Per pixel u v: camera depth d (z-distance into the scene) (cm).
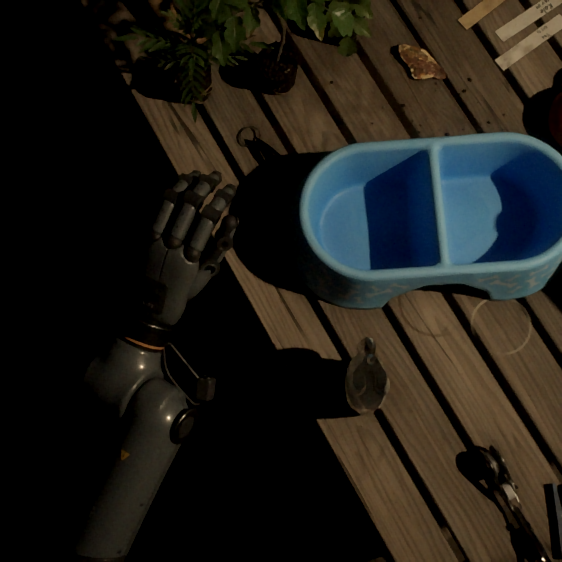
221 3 78.1
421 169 93.6
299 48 103.7
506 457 91.4
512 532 89.5
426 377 145.8
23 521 169.0
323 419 92.9
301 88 102.4
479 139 91.4
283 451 170.6
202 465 170.3
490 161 95.4
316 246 89.1
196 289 90.1
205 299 178.5
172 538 167.2
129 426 89.0
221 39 85.5
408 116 101.1
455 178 98.2
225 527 167.4
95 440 172.5
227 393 173.5
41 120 189.4
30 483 170.6
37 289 180.1
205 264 89.0
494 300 95.2
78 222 183.6
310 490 168.6
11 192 185.6
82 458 171.4
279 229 98.3
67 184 185.7
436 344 94.5
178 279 88.4
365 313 95.6
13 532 168.6
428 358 94.1
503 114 100.7
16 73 193.1
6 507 169.7
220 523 167.6
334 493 168.2
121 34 104.9
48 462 171.5
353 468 91.6
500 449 91.6
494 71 102.2
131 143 187.5
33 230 183.4
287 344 95.0
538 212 96.9
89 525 89.5
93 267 181.0
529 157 93.0
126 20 105.3
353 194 98.4
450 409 93.3
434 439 92.0
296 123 101.4
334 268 88.6
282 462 170.1
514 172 96.6
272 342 95.2
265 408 172.7
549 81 101.6
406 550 89.4
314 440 170.7
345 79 102.5
